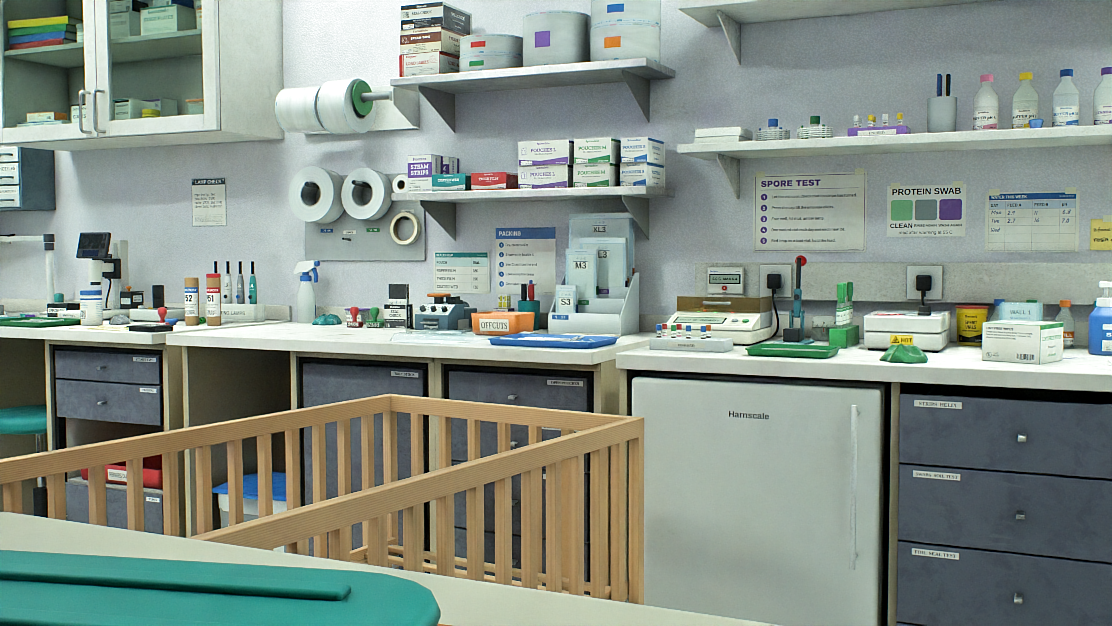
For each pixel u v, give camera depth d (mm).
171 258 3855
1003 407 2134
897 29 2769
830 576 2305
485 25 3272
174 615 158
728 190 2979
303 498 2972
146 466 3567
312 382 2926
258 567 182
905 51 2764
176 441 2050
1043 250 2648
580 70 2895
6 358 3912
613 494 2142
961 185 2720
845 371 2254
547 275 3224
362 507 1518
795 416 2319
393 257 3439
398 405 2539
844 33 2826
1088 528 2080
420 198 3127
